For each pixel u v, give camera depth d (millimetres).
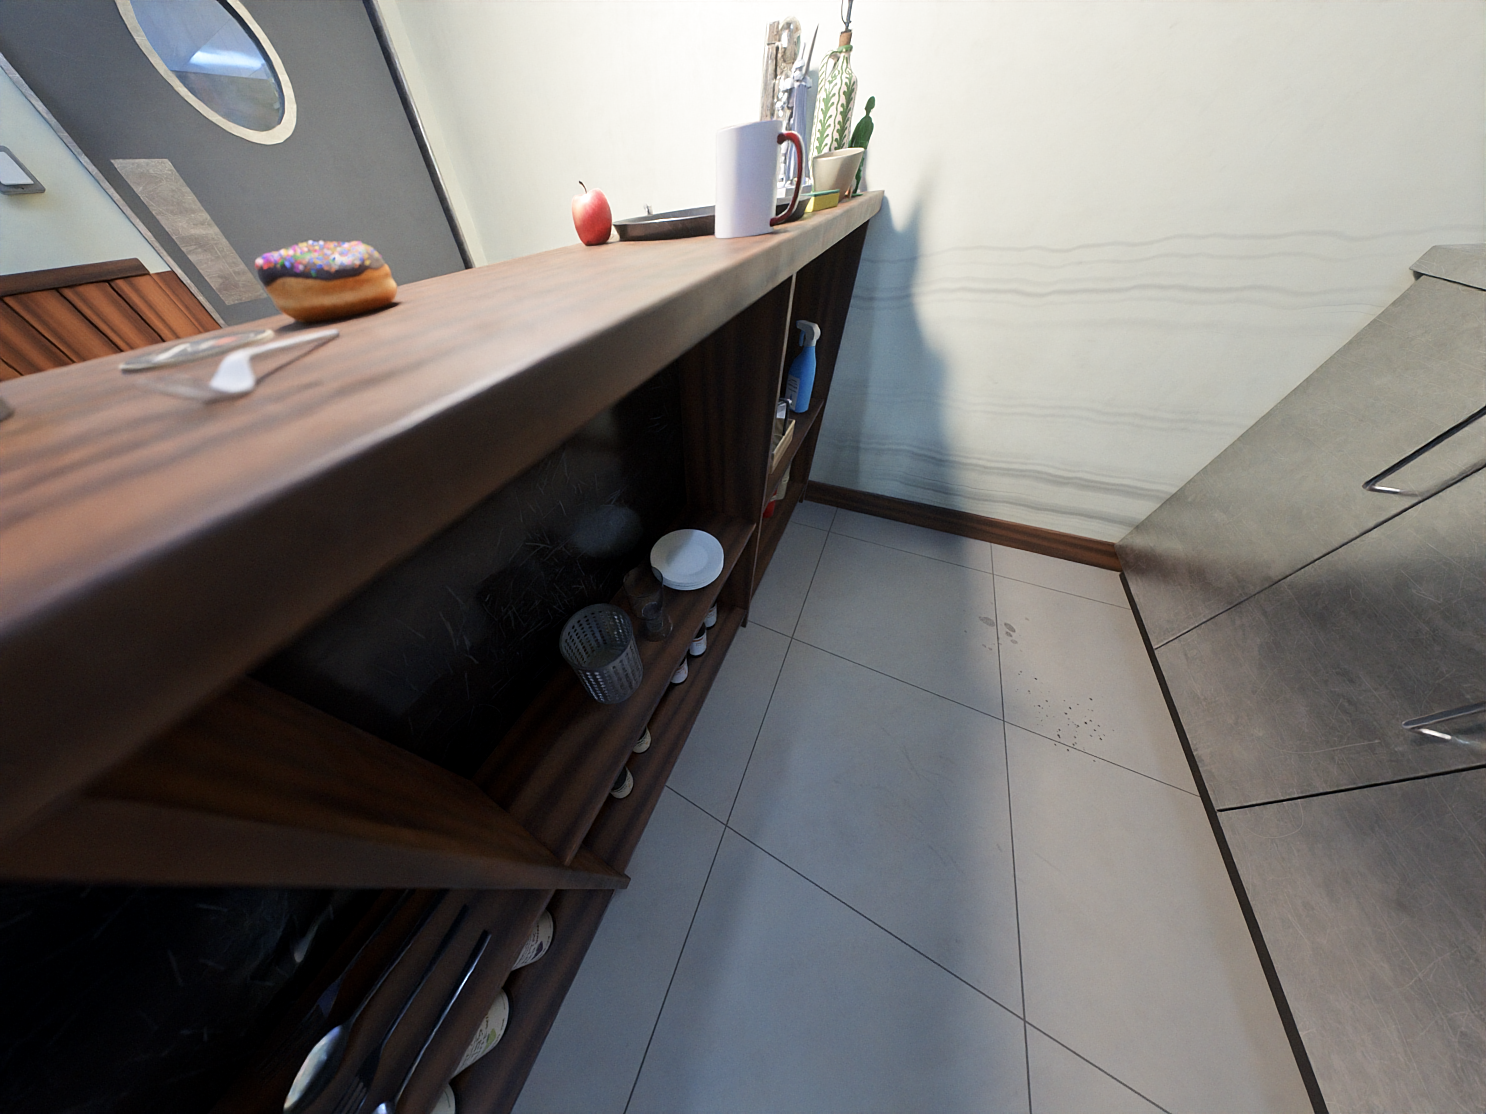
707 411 766
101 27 860
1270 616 741
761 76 869
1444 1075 423
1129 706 965
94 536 95
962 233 951
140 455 133
